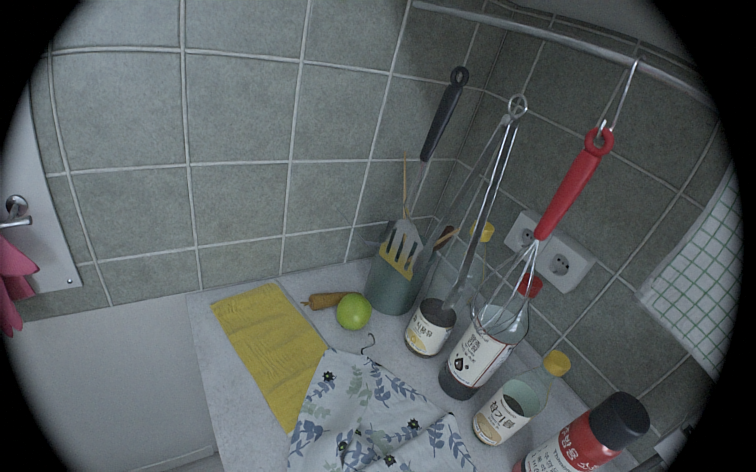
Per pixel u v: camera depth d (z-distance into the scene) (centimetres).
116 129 39.5
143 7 32.8
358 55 49.7
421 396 55.8
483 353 48.7
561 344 60.3
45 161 36.6
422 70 56.9
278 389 50.9
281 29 42.1
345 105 54.2
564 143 54.7
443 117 38.8
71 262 45.6
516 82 60.4
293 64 46.0
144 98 39.1
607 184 49.7
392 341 64.2
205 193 51.7
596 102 48.8
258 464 42.0
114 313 56.2
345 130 57.2
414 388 57.0
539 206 60.7
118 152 41.3
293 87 48.1
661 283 21.7
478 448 50.4
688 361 41.5
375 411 51.9
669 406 43.9
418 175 43.4
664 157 41.9
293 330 60.4
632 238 47.5
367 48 49.7
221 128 46.6
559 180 56.6
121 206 45.9
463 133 72.1
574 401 57.6
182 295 61.8
